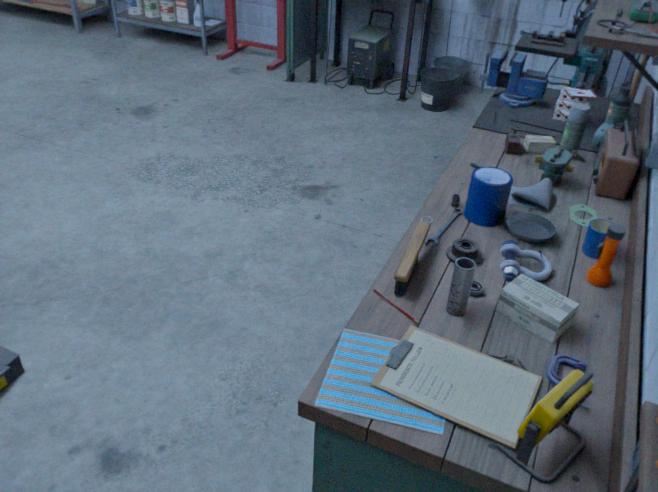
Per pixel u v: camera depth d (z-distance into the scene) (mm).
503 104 2684
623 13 2085
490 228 1870
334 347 1424
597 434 1251
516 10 4938
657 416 788
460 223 1886
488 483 1171
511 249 1683
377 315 1521
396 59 5569
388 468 1322
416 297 1585
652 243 1634
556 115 2559
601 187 2033
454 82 4778
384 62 5302
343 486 1430
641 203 1850
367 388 1321
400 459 1289
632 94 2842
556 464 1189
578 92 2490
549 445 1224
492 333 1484
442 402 1285
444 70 4945
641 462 740
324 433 1354
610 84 4929
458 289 1482
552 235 1788
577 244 1817
